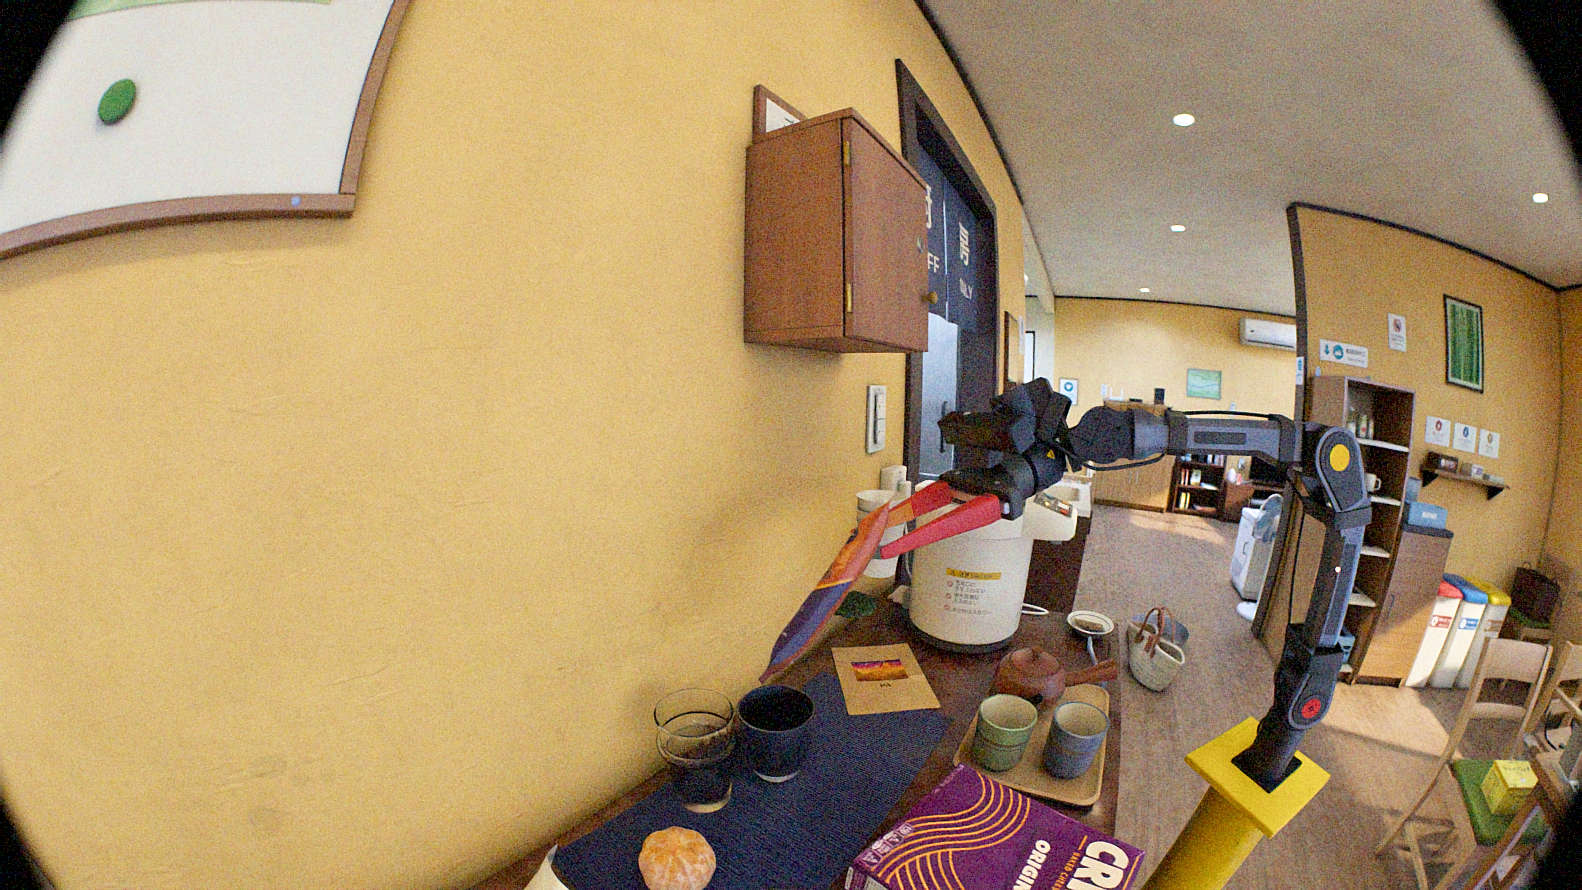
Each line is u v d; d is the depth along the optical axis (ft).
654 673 1.568
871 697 2.005
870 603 2.034
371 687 0.775
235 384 0.500
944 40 3.583
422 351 0.854
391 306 0.771
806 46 1.825
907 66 2.902
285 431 0.610
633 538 1.449
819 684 2.126
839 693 2.052
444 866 0.856
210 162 0.306
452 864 0.879
